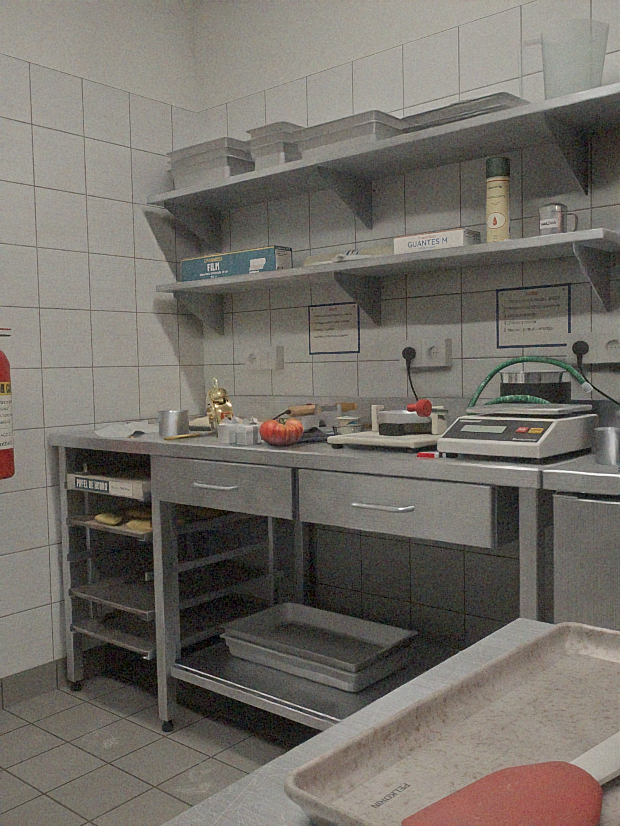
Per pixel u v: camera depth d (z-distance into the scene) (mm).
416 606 2605
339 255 2394
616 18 2089
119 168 2871
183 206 2945
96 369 2814
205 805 381
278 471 1980
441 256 2164
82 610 2790
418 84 2487
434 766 407
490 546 1612
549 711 468
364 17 2604
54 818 1933
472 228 2395
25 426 2609
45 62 2637
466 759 414
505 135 2132
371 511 1800
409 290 2552
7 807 1987
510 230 2316
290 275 2523
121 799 2012
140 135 2939
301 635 2517
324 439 2147
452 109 2181
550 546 2293
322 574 2860
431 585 2563
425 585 2578
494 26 2312
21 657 2615
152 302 2998
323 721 1991
